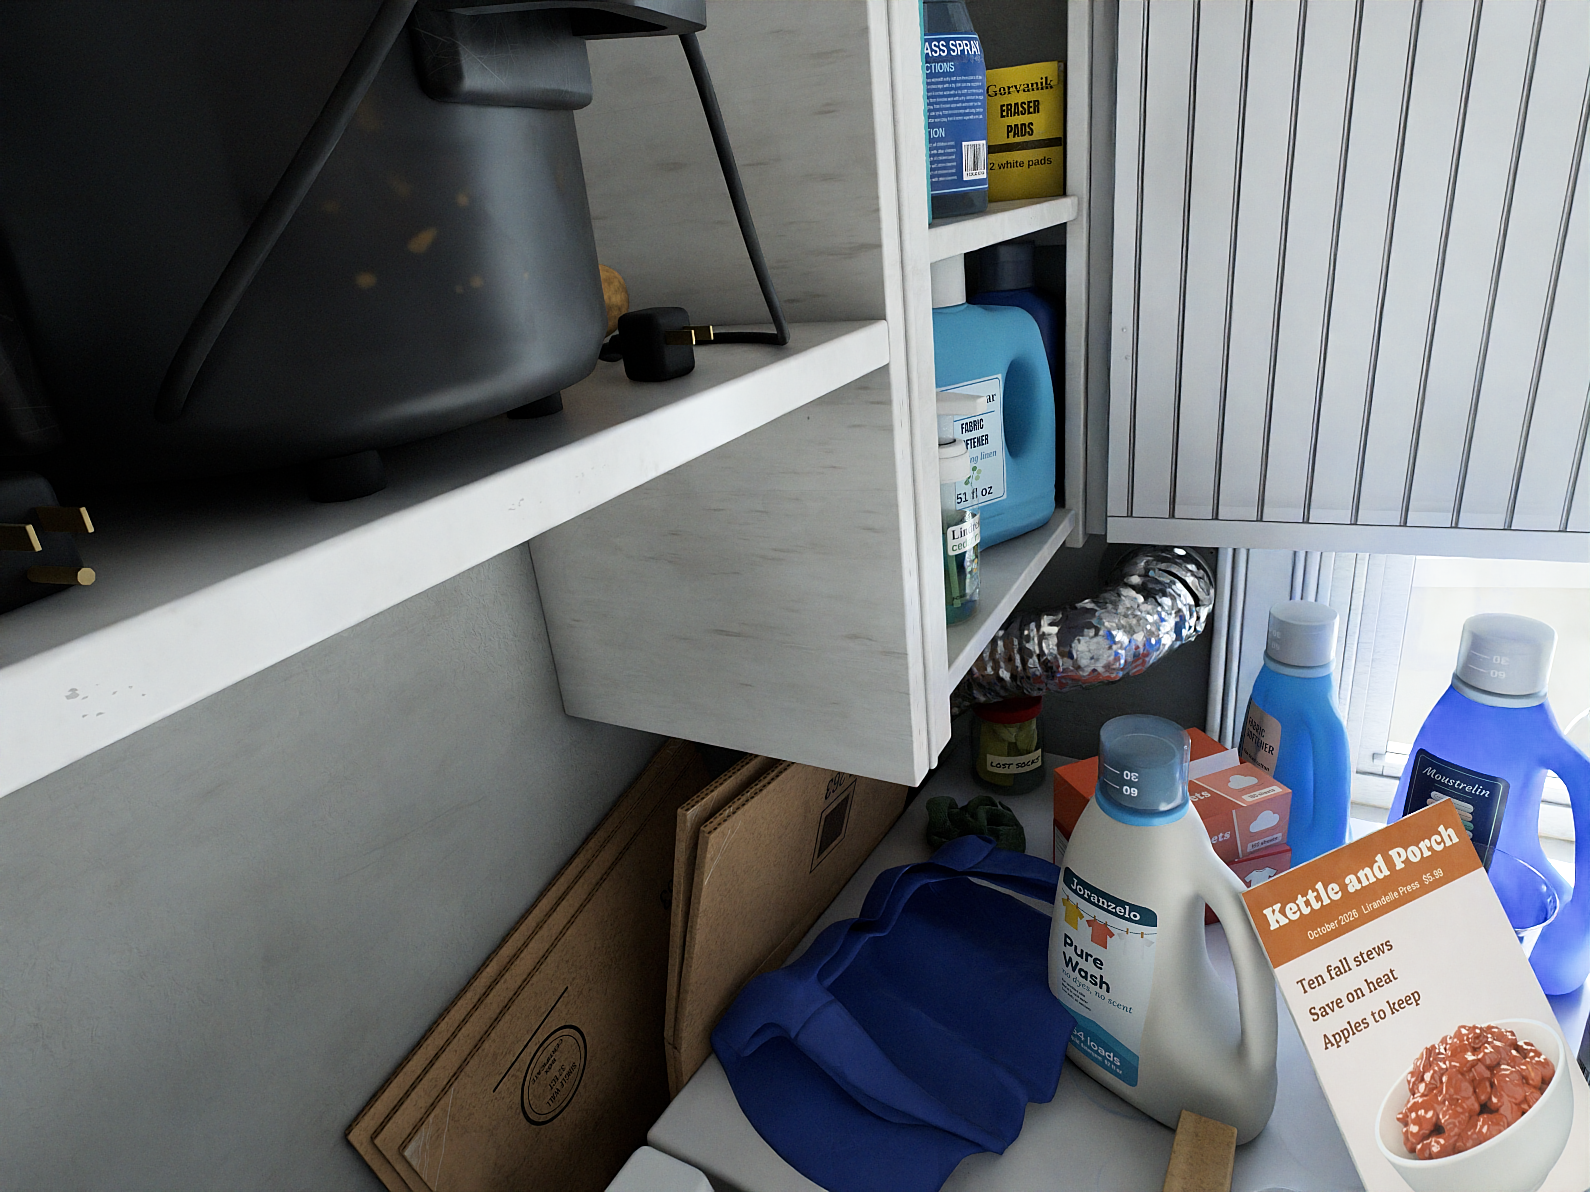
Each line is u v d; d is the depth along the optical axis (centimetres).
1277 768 100.2
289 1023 64.3
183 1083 58.3
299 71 24.8
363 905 68.5
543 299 32.0
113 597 23.9
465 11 26.2
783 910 93.9
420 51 26.4
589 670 81.4
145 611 22.7
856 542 64.2
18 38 22.8
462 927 77.0
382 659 67.9
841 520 64.1
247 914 60.9
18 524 22.2
